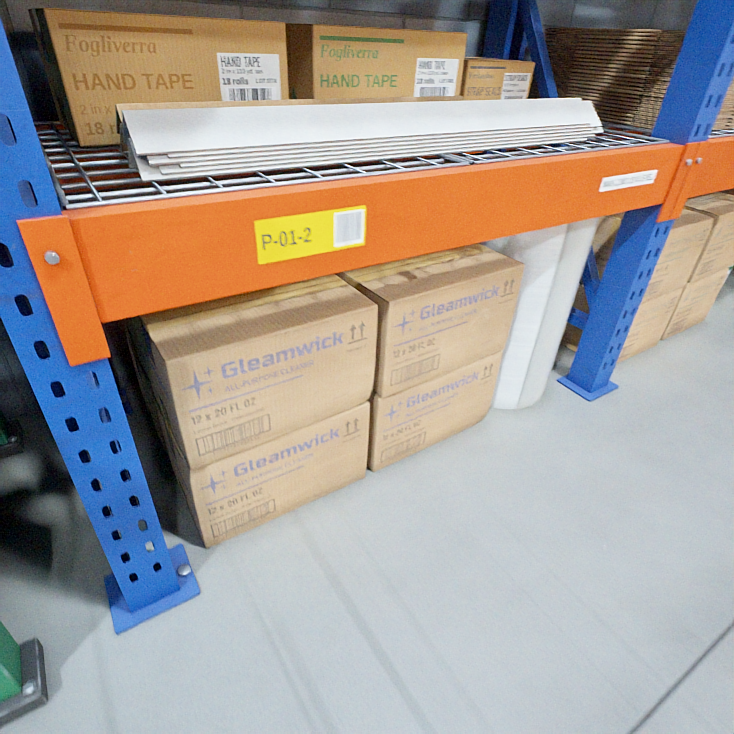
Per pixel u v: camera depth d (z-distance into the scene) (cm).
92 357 52.1
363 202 61.3
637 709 68.8
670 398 130.4
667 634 77.8
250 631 75.4
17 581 80.4
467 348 99.5
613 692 70.5
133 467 62.6
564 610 80.3
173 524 90.9
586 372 128.9
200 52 70.6
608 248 129.8
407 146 71.4
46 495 95.1
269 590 81.0
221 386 70.1
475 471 105.3
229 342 67.8
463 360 100.9
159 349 65.9
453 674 71.5
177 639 73.9
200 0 92.7
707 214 135.5
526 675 71.9
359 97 87.1
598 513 97.3
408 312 84.0
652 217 103.8
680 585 85.0
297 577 83.2
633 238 108.5
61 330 49.0
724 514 98.5
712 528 95.5
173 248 51.4
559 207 83.1
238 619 76.8
